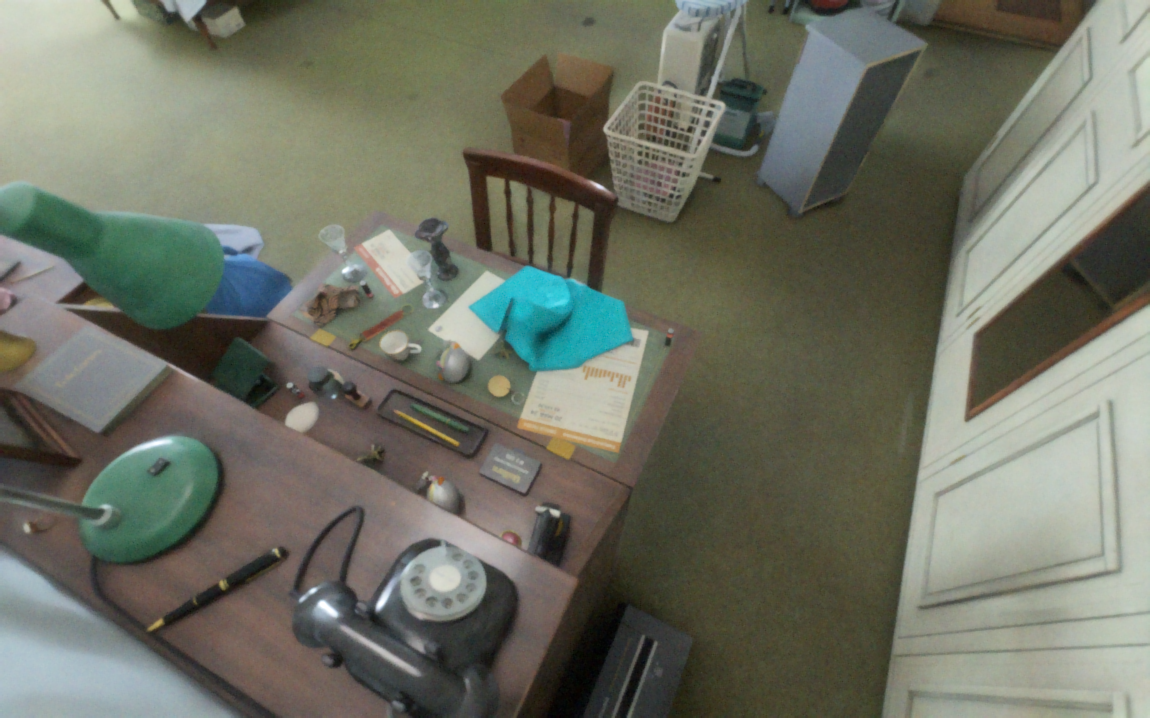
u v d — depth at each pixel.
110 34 3.298
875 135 2.166
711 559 1.610
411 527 0.587
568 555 0.890
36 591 0.521
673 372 1.085
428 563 0.511
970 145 2.695
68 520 0.591
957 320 1.856
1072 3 3.505
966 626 1.157
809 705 1.410
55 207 0.405
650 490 1.726
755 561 1.607
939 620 1.260
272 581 0.557
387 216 1.333
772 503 1.703
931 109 2.863
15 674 0.371
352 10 3.461
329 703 0.499
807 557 1.613
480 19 3.396
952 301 1.968
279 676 0.510
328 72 3.064
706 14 1.708
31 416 0.647
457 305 1.178
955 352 1.767
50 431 0.641
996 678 1.012
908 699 1.242
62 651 0.436
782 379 1.952
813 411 1.881
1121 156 1.299
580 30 3.320
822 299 2.155
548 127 2.159
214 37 3.277
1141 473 0.883
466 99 2.917
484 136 2.738
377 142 2.712
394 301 1.185
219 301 1.778
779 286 2.193
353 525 0.588
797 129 2.167
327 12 3.447
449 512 0.596
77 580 0.557
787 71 3.066
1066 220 1.426
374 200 2.477
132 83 3.004
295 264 2.261
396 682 0.408
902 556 1.614
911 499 1.710
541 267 1.458
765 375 1.961
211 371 1.067
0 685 0.350
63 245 0.417
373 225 1.316
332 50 3.194
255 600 0.547
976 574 1.190
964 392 1.594
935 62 3.117
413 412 1.030
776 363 1.990
